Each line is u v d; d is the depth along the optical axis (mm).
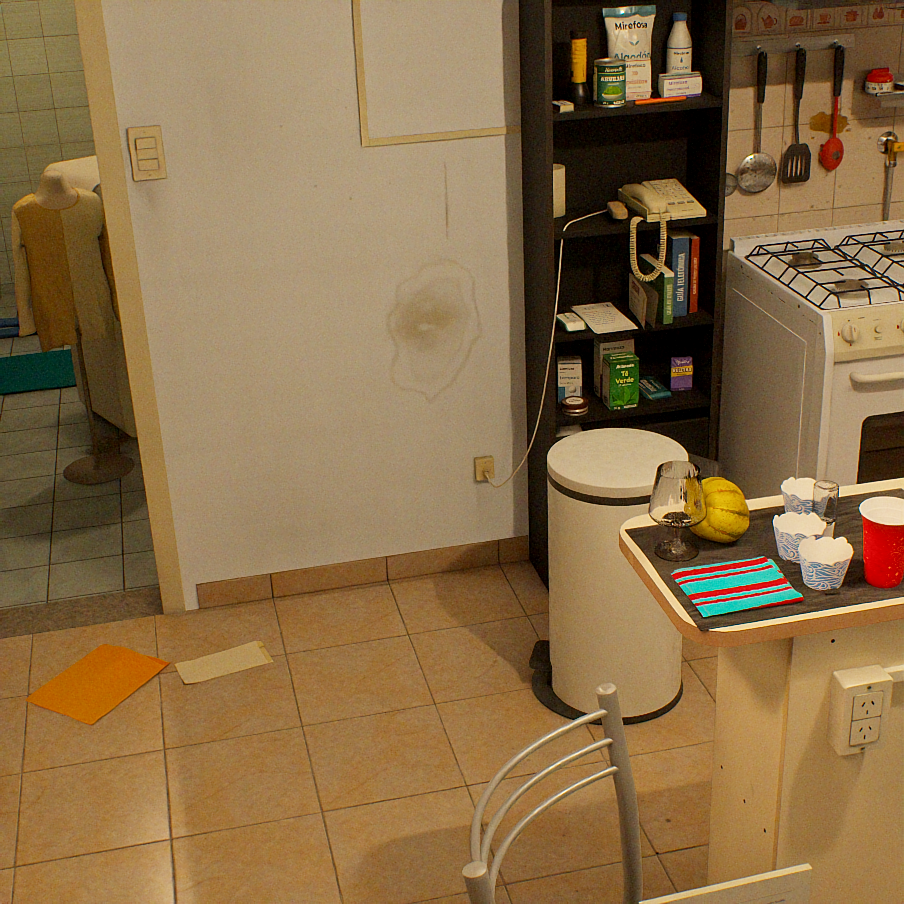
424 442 3608
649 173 3444
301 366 3447
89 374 4725
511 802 1733
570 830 2807
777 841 2027
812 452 3172
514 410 3631
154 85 3099
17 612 3672
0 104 6006
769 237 3471
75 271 4119
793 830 2026
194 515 3543
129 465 4473
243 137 3189
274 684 3321
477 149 3327
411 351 3498
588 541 2950
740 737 2118
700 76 3228
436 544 3739
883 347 3072
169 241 3247
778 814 2010
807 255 3367
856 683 1893
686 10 3299
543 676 3285
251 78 3141
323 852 2777
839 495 2170
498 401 3610
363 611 3608
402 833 2819
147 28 3047
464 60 3234
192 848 2802
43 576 3843
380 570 3725
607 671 3068
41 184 4054
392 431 3575
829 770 1994
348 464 3584
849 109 3503
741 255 3473
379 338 3464
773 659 1955
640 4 3268
